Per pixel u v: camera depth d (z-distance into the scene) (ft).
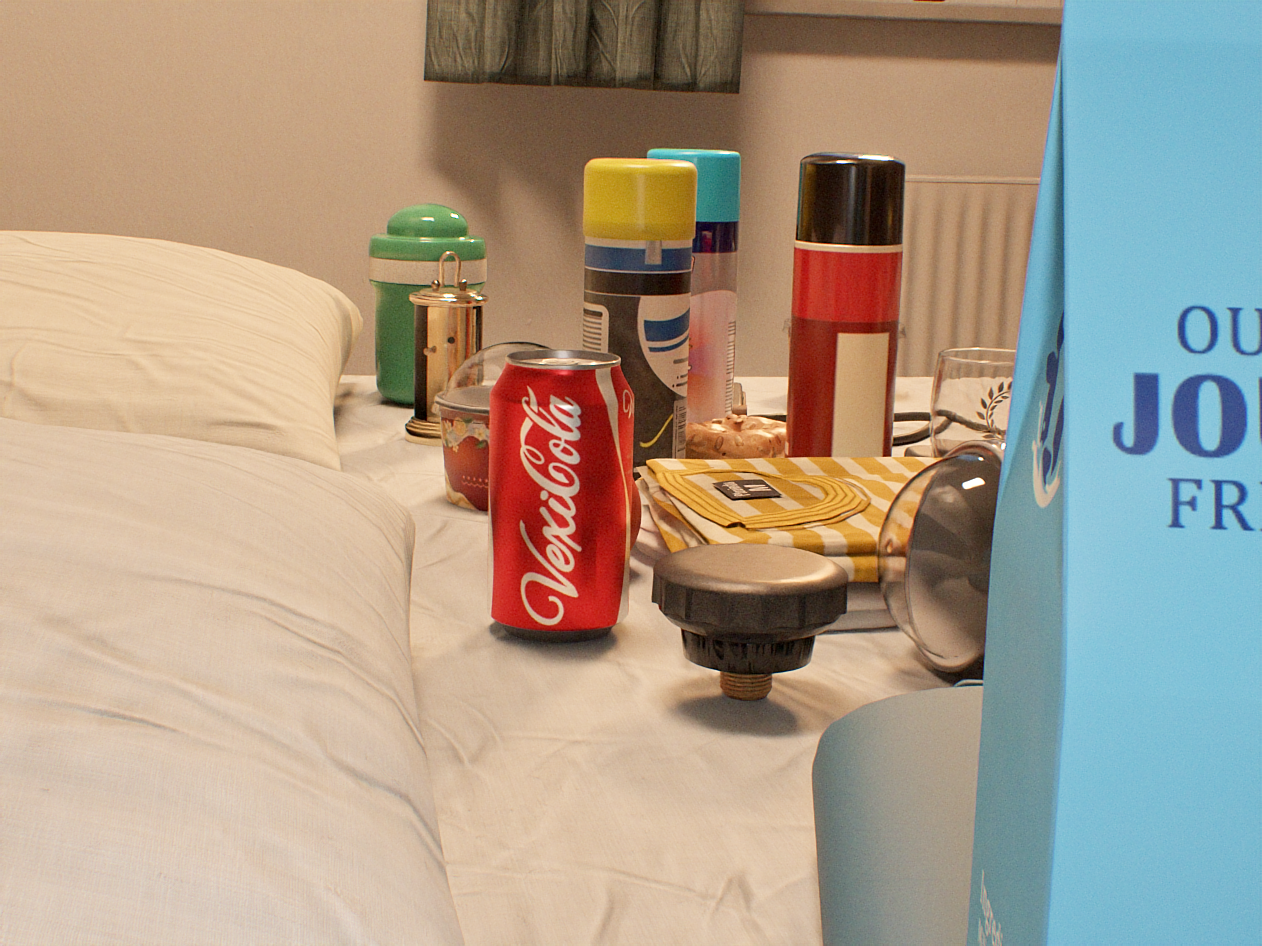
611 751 2.307
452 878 1.928
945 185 8.279
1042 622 0.902
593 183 3.777
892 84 8.484
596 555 2.703
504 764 2.252
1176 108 0.895
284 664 1.395
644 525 3.281
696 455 4.022
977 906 1.089
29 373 3.023
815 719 2.446
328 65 8.003
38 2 7.738
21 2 7.726
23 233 3.939
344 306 4.719
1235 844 0.846
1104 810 0.846
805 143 8.458
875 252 3.715
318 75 8.002
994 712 1.051
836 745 1.960
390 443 4.252
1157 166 0.886
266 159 8.026
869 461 3.486
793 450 3.836
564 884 1.922
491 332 8.346
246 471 2.071
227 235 8.053
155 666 1.291
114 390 3.020
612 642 2.755
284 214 8.082
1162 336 0.865
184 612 1.410
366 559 1.939
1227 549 0.845
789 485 3.197
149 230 7.988
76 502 1.655
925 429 4.560
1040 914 0.874
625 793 2.173
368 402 4.807
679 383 3.855
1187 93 0.897
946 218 8.325
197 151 7.966
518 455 2.677
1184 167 0.886
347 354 4.635
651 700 2.502
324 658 1.446
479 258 4.707
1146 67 0.902
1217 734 0.837
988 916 1.043
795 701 2.515
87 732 1.149
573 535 2.684
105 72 7.838
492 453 2.725
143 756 1.139
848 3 8.228
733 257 4.237
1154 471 0.852
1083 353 0.865
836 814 1.786
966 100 8.563
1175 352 0.863
